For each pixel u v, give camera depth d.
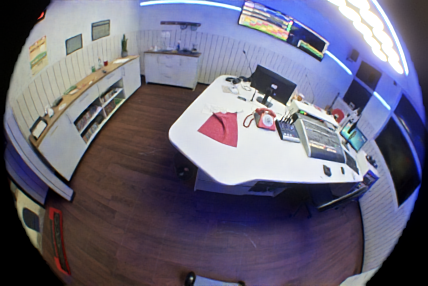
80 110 1.051
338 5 0.406
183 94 2.714
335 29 1.425
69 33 0.525
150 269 0.697
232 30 2.164
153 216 1.106
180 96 2.640
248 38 2.253
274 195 1.468
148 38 2.288
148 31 2.158
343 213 1.355
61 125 0.757
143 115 2.054
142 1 1.548
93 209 0.897
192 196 1.364
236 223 1.231
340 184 1.408
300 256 0.928
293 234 1.162
